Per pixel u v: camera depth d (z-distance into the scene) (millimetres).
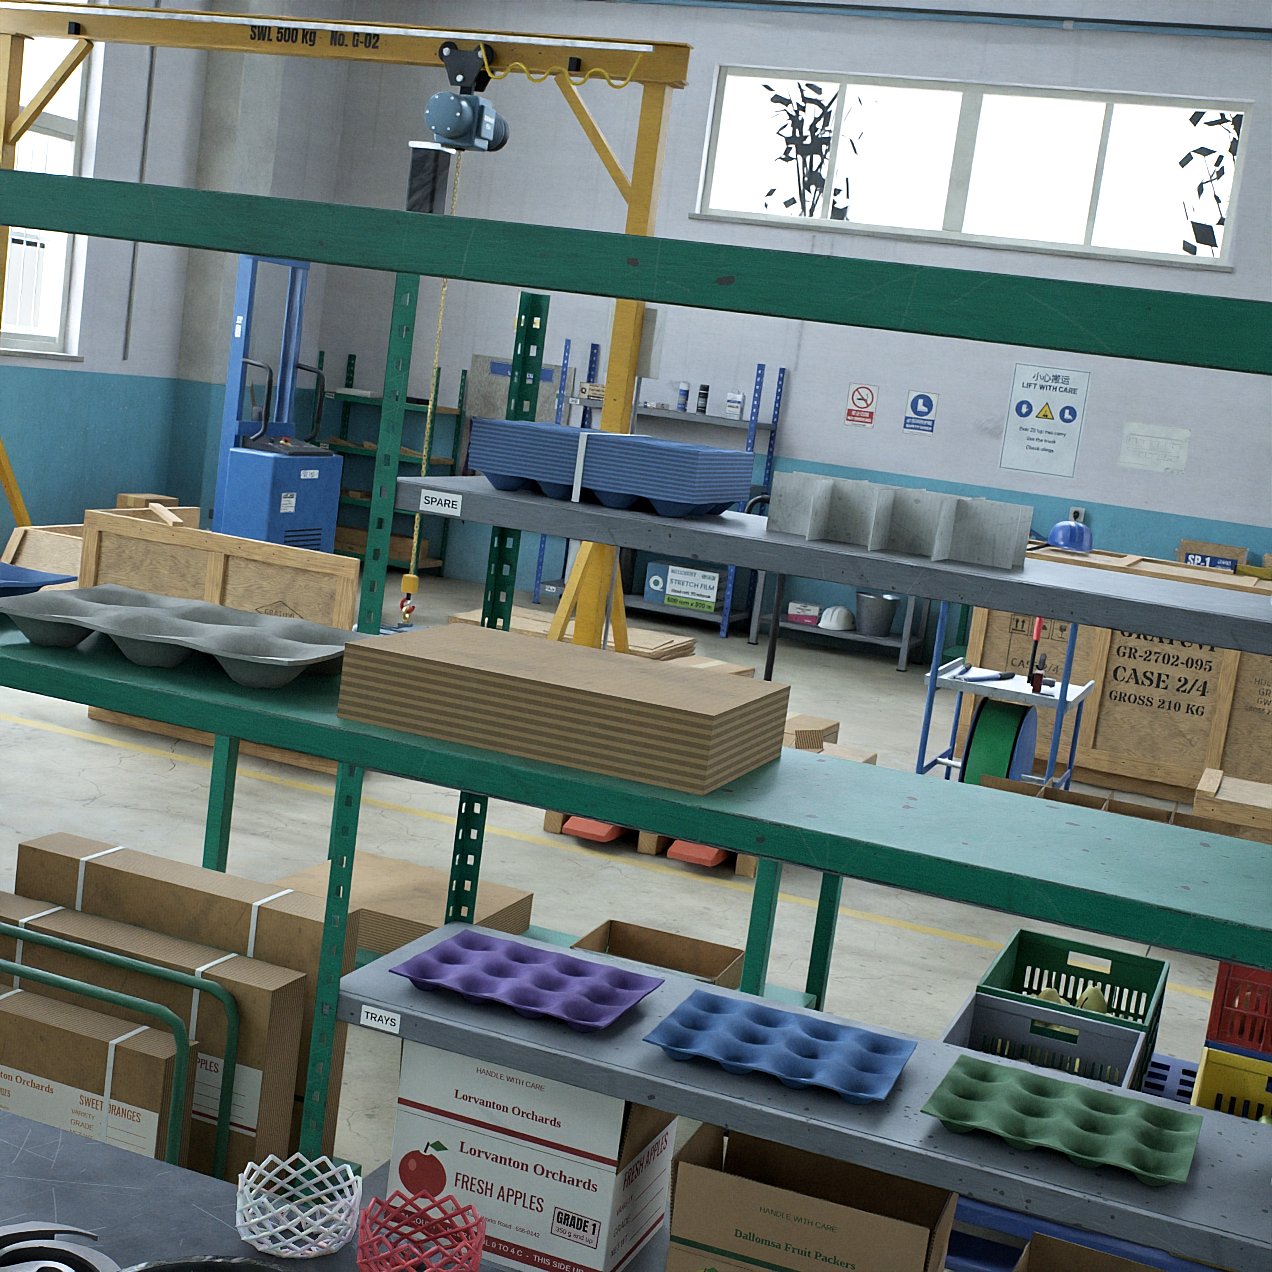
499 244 1494
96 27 8772
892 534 2798
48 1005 3341
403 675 1333
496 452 2922
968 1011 4018
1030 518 2810
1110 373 11581
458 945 3244
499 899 4690
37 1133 1746
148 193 1609
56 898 3597
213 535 6918
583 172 12733
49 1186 1645
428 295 13237
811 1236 2827
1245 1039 3952
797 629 11948
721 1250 2884
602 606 8096
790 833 1205
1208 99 11321
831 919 4600
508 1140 3010
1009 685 6545
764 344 12372
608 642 9864
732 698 1329
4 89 8935
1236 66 11165
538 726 1298
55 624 1454
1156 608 2477
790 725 6853
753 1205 2852
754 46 12225
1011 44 11630
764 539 2685
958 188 11916
